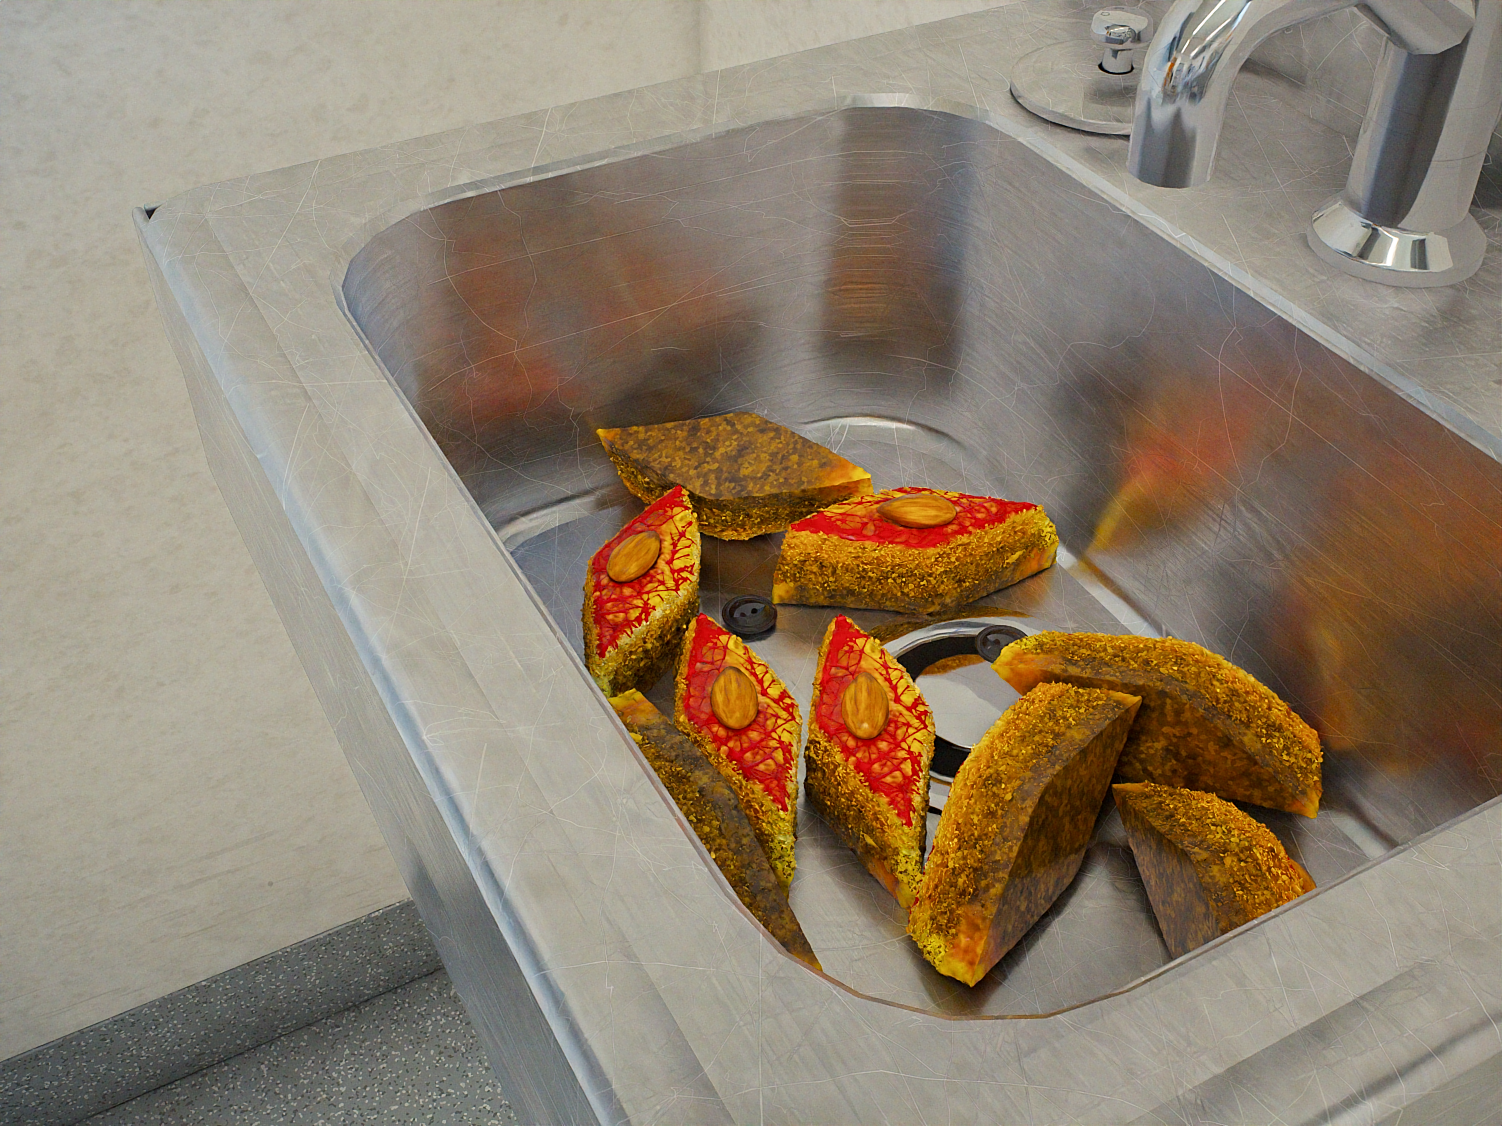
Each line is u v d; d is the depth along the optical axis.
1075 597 0.530
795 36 0.839
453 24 0.864
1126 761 0.464
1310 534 0.447
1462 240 0.443
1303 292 0.440
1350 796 0.457
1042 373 0.537
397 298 0.488
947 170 0.545
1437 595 0.413
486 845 0.292
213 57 0.814
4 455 0.881
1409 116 0.422
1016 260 0.535
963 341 0.570
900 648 0.511
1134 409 0.500
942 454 0.589
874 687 0.450
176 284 0.446
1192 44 0.371
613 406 0.554
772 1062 0.260
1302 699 0.465
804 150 0.540
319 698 0.458
